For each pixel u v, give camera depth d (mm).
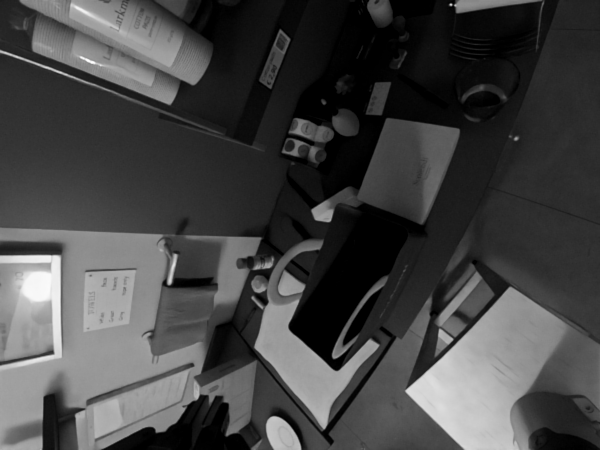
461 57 340
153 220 414
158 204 409
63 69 93
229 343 749
